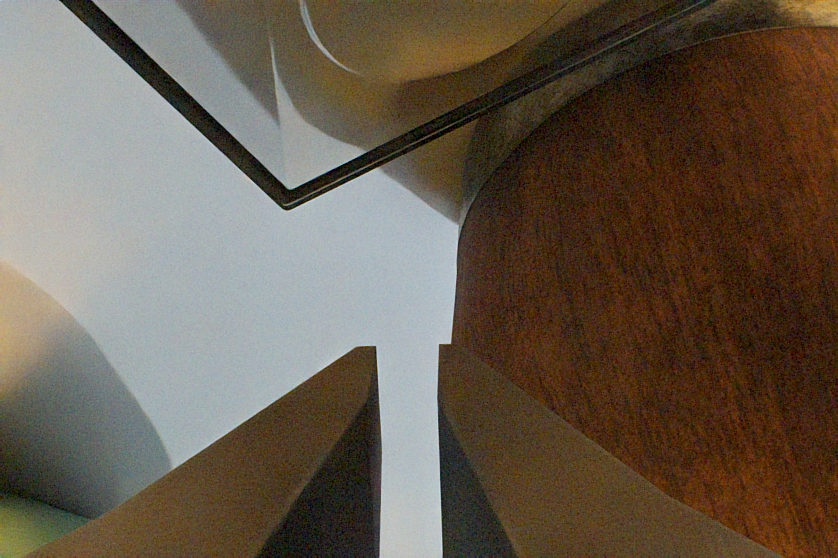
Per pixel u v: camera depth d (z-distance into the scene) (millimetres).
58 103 334
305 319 403
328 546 104
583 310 288
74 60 325
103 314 390
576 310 289
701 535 87
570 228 298
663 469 271
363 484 115
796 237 276
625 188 294
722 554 84
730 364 271
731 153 289
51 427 423
